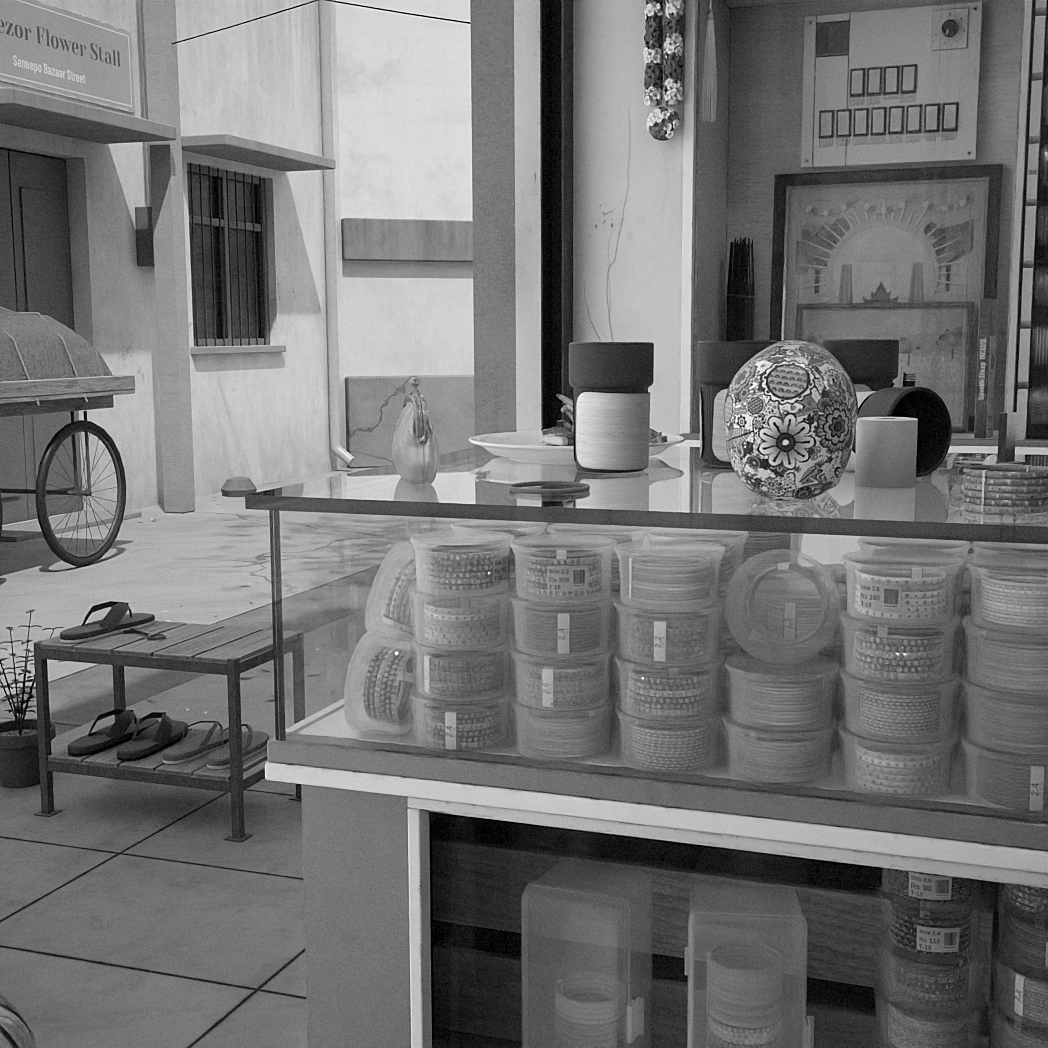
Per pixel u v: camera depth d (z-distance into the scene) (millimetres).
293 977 2415
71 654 3159
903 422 1168
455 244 11486
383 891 1222
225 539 7522
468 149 11519
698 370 1384
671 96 2431
